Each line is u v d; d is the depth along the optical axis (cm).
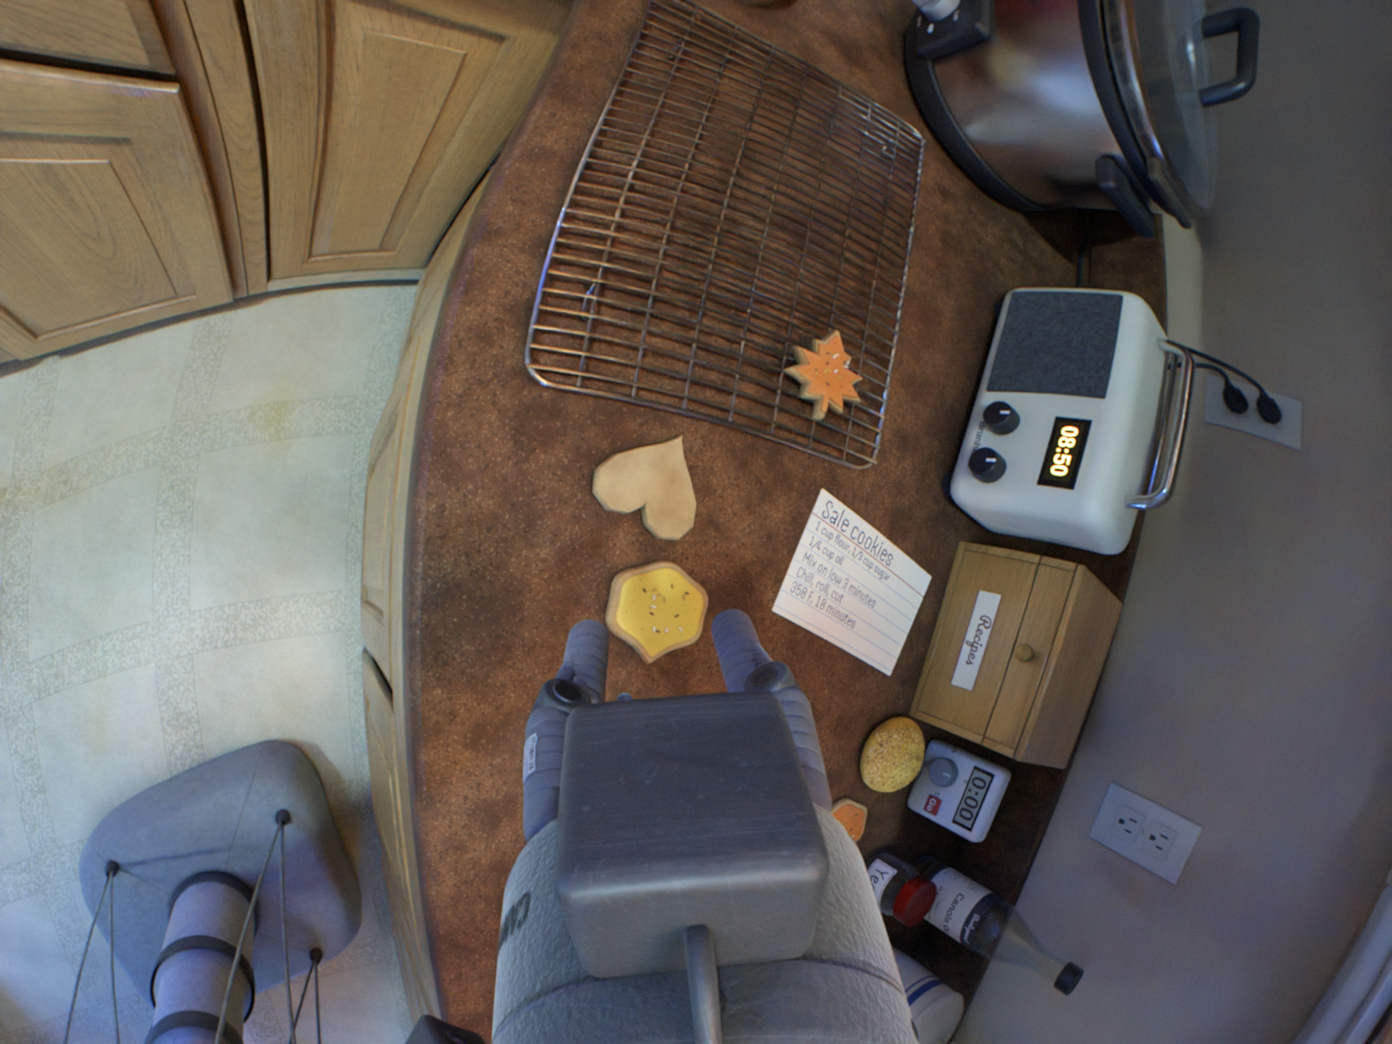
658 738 7.5
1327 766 36.5
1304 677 36.0
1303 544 30.7
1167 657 47.0
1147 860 54.1
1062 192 14.8
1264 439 28.3
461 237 27.6
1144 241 20.5
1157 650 47.6
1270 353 20.7
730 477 30.9
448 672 28.6
